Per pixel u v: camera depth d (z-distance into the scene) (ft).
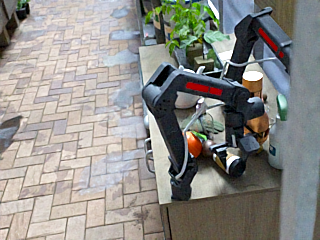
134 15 17.353
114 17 17.349
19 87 12.790
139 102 11.277
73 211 8.057
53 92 12.294
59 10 18.887
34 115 11.288
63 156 9.580
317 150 1.313
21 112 11.495
